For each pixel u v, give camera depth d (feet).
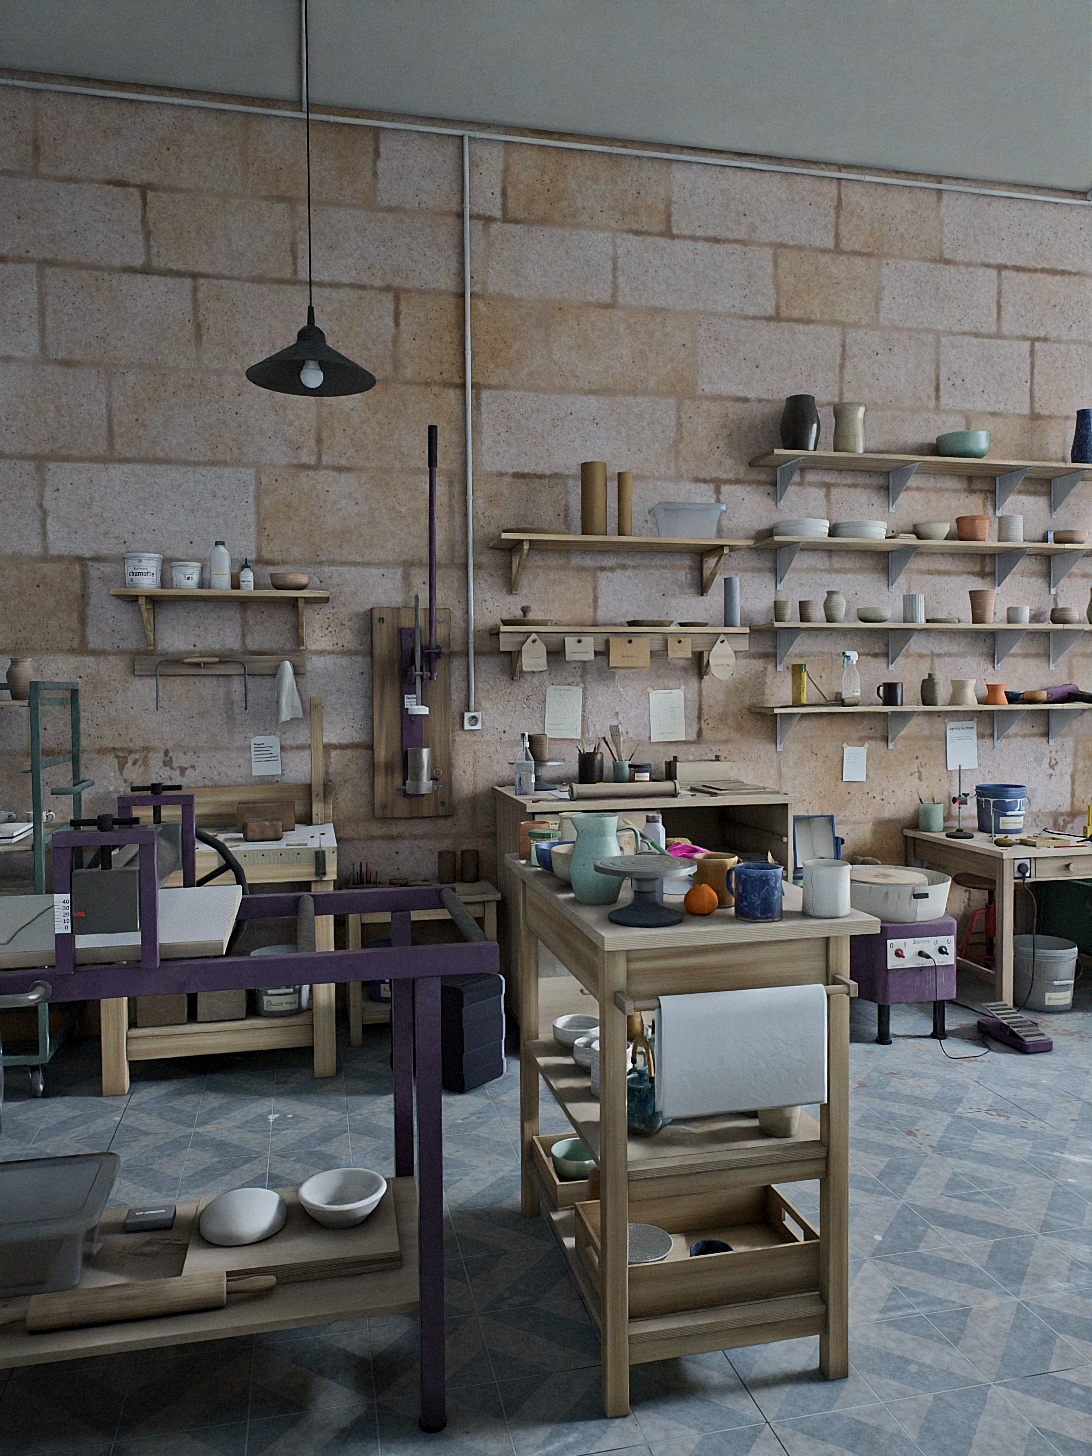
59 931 5.340
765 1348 6.674
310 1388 6.325
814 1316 6.354
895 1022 13.110
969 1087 10.975
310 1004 11.937
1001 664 15.532
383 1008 12.499
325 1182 6.923
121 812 7.179
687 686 14.437
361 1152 9.543
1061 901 14.990
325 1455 5.770
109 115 12.554
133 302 12.680
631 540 13.224
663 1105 5.820
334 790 13.421
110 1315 5.794
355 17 11.414
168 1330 5.774
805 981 6.265
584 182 13.878
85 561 12.665
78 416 12.588
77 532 12.628
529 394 13.812
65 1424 6.030
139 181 12.656
